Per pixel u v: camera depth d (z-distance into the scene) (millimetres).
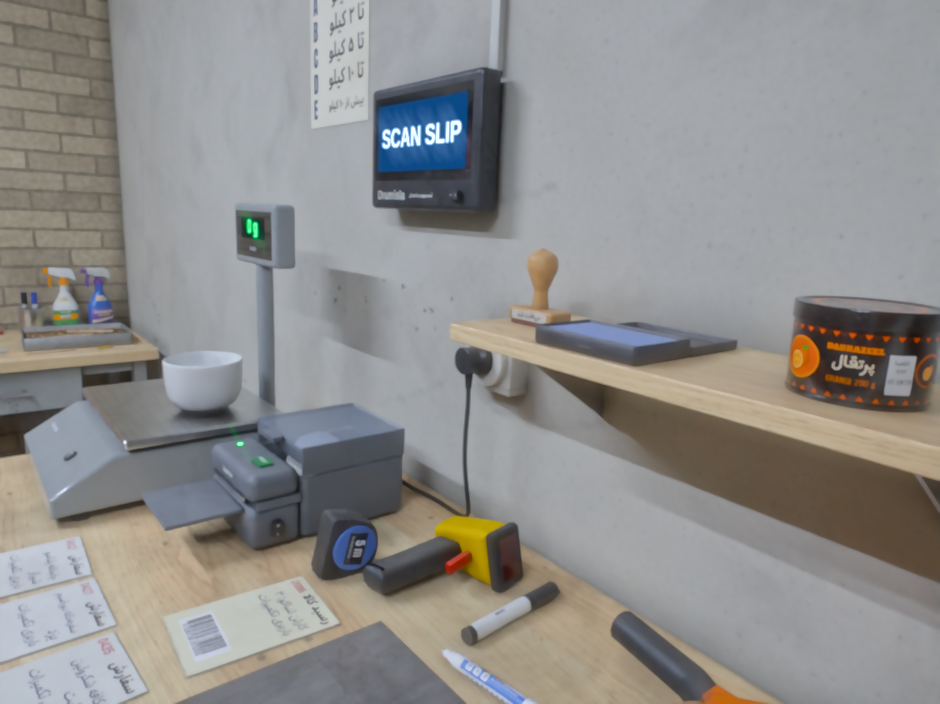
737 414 428
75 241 2485
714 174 609
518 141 808
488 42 834
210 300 1812
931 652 507
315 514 848
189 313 1980
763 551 606
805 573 577
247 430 998
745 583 623
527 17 777
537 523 844
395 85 1007
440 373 983
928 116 477
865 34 504
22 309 2324
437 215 953
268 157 1411
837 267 533
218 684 591
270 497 807
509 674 617
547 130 768
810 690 584
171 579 750
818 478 561
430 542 777
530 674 619
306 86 1240
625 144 684
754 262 587
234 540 842
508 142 822
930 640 507
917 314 390
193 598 716
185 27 1759
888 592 527
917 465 351
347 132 1135
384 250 1076
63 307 2408
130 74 2260
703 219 622
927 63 475
